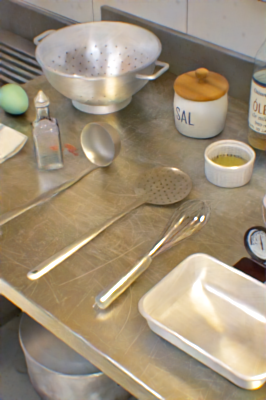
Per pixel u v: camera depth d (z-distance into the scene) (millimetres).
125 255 1115
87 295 1048
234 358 946
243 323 994
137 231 1160
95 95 1373
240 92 1471
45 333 1614
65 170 1302
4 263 1108
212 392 905
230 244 1128
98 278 1076
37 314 1047
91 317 1013
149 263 1070
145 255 1073
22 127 1425
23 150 1359
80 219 1189
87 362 1552
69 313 1020
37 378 1617
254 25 1389
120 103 1468
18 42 1918
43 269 1088
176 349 962
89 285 1064
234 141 1280
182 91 1326
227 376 903
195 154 1331
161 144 1361
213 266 1034
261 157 1317
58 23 1796
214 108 1330
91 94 1371
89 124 1288
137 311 1020
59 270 1092
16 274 1088
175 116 1379
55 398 1615
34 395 1676
